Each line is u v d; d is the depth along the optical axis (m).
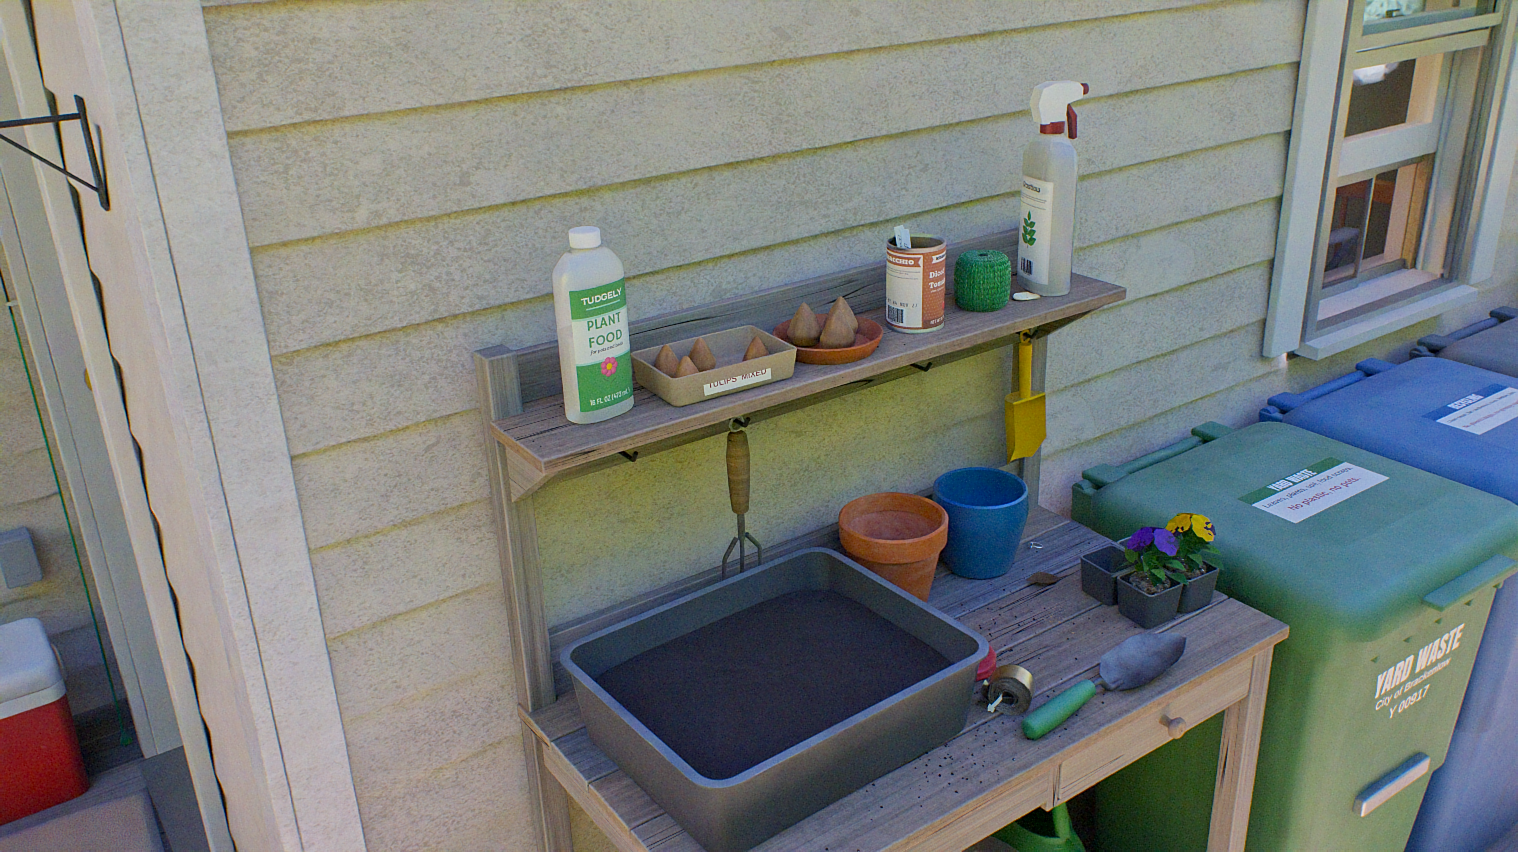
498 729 1.645
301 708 1.468
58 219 1.618
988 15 1.751
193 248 1.248
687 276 1.607
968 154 1.815
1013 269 1.882
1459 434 2.124
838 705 1.461
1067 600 1.795
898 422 1.896
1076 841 2.019
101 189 1.370
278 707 1.451
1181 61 2.011
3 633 2.800
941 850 1.449
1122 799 2.198
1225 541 1.853
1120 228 2.048
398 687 1.540
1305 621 1.743
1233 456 2.075
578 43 1.422
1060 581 1.843
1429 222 2.735
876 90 1.684
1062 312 1.737
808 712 1.447
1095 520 2.026
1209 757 1.987
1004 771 1.462
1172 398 2.274
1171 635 1.671
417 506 1.480
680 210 1.568
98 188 1.379
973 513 1.792
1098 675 1.628
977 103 1.789
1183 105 2.054
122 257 1.442
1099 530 2.029
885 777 1.460
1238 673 1.714
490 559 1.561
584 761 1.504
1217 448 2.126
